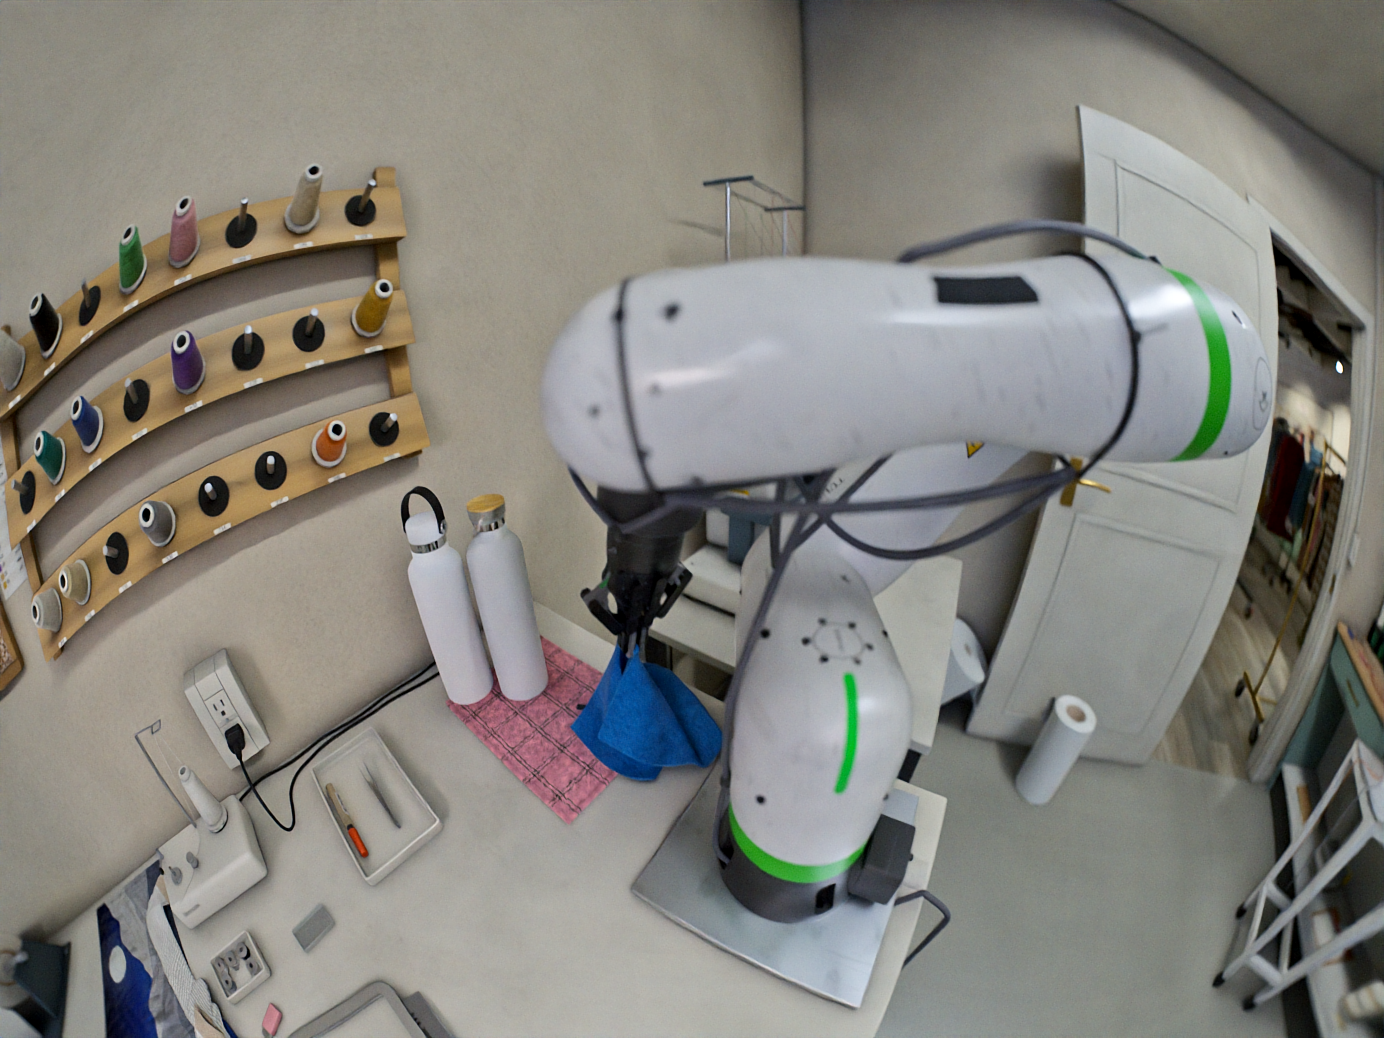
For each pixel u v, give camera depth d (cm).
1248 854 48.2
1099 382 16.2
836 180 133.3
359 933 28.1
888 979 28.2
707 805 45.0
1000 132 95.9
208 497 30.4
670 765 49.9
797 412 18.6
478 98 46.4
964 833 119.0
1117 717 120.7
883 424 19.2
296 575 44.3
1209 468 81.3
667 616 107.3
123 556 20.5
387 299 38.8
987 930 89.1
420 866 36.5
